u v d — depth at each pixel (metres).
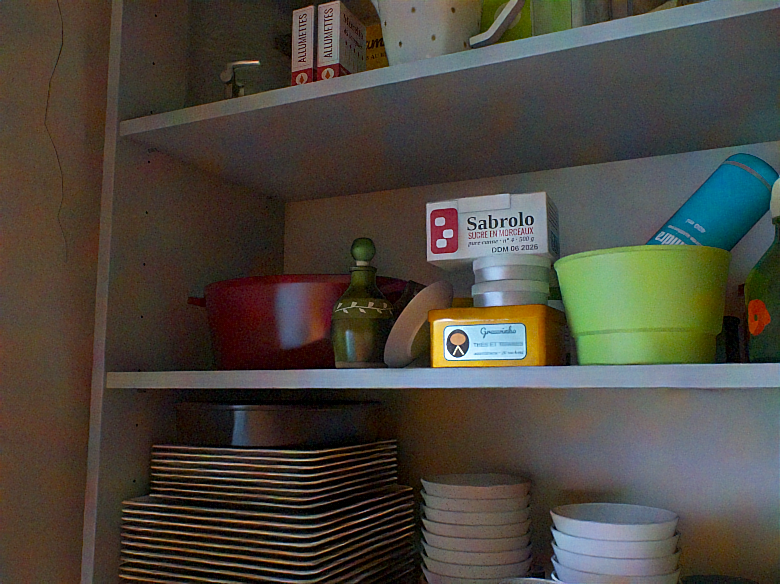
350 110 0.788
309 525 0.722
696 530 0.876
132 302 0.873
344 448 0.811
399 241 1.092
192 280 0.971
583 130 0.848
